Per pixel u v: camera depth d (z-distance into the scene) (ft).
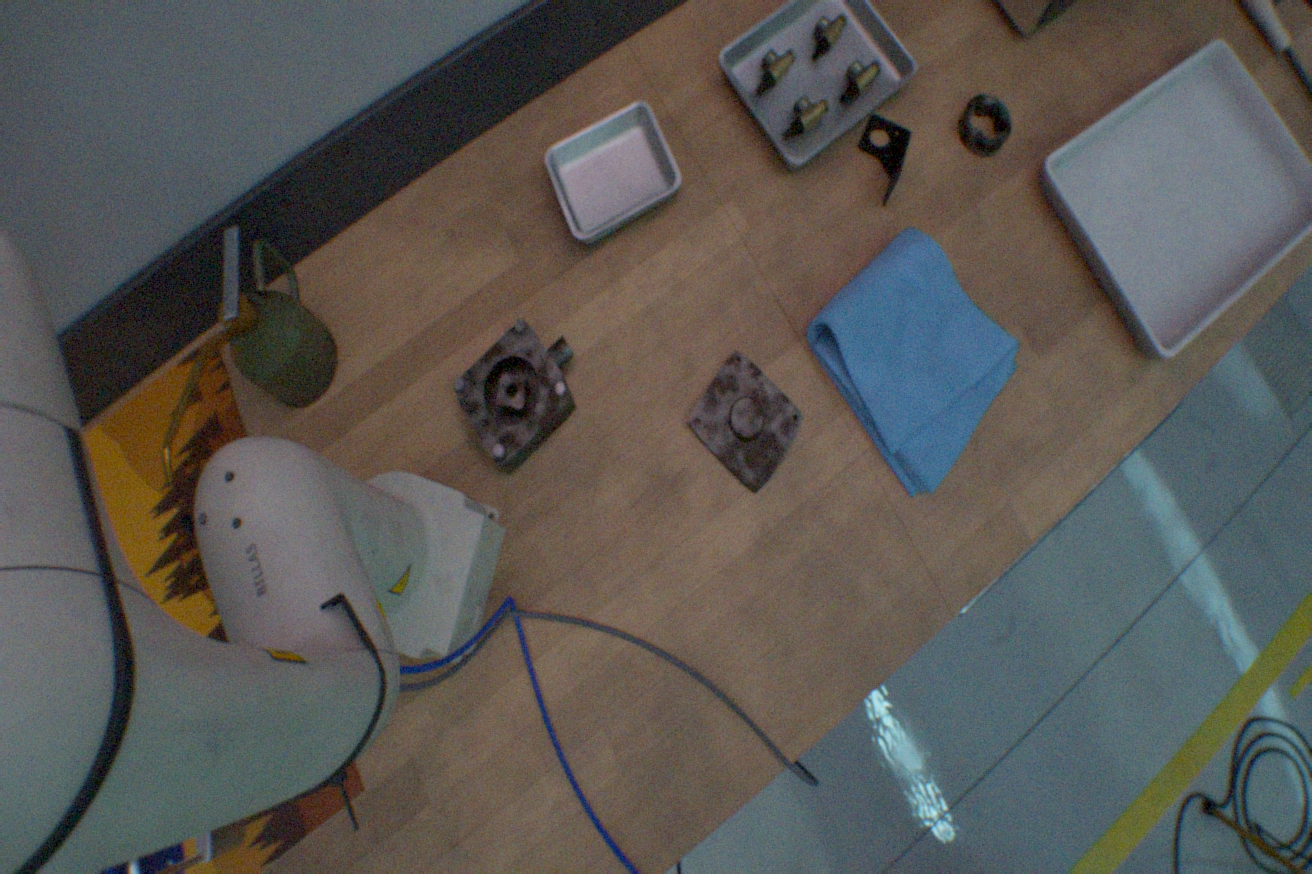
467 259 2.120
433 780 1.774
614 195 2.148
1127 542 4.769
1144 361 1.994
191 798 0.559
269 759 0.670
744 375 1.985
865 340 1.916
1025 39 2.278
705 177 2.168
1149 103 2.190
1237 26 2.296
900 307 1.934
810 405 1.985
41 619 0.412
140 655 0.481
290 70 1.630
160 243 1.754
